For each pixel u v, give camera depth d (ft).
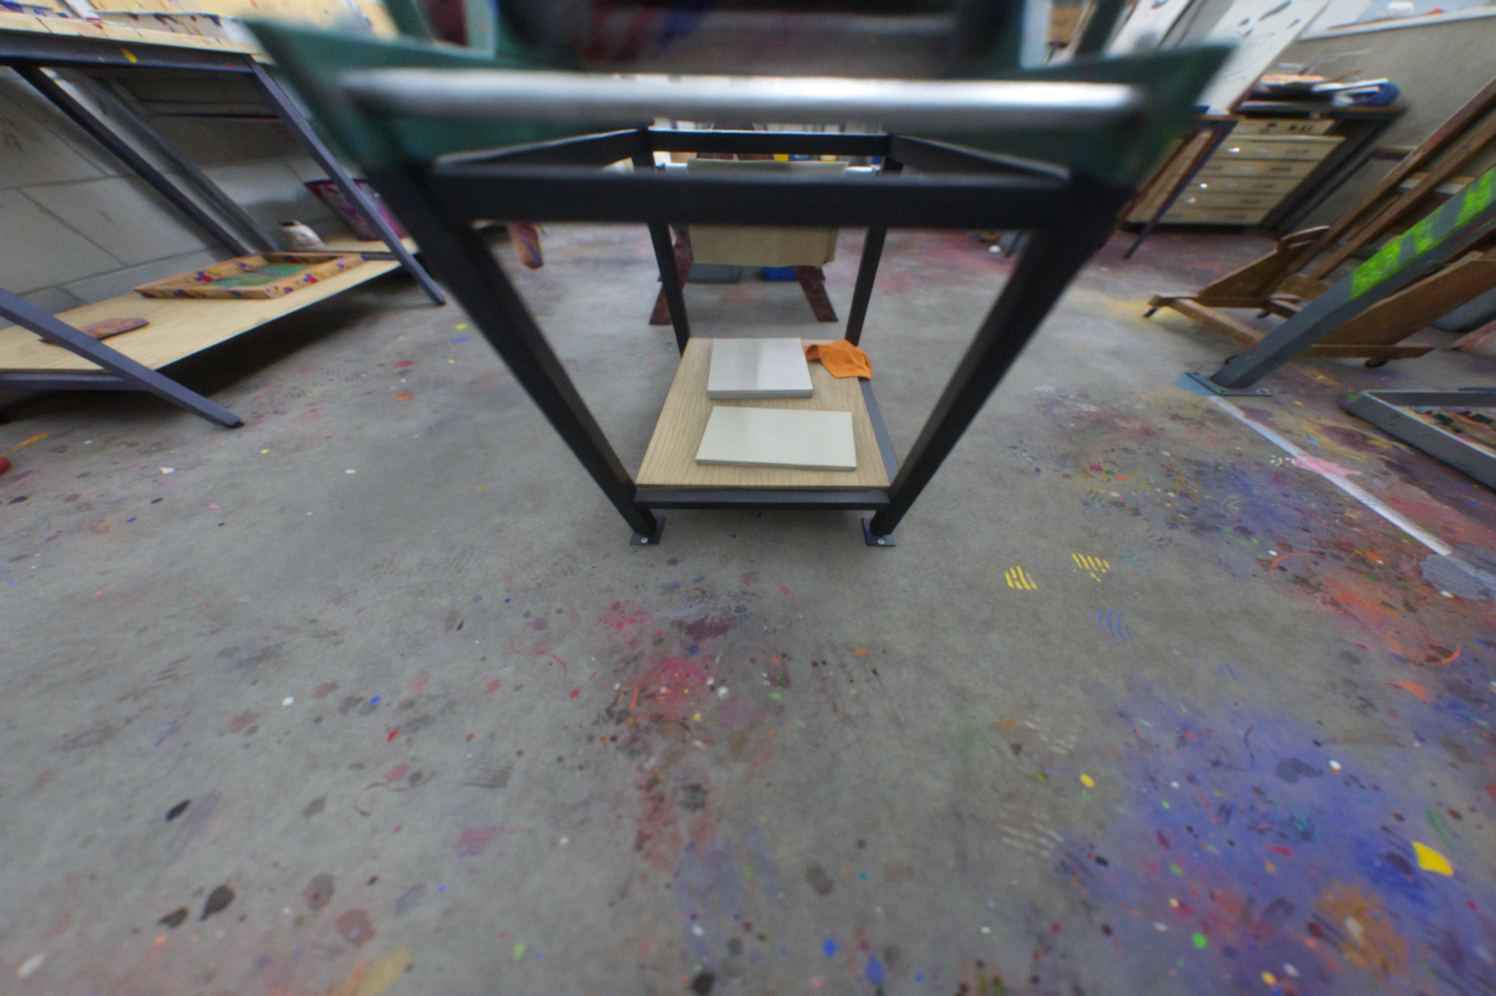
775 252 3.121
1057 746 1.823
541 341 1.315
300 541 2.596
